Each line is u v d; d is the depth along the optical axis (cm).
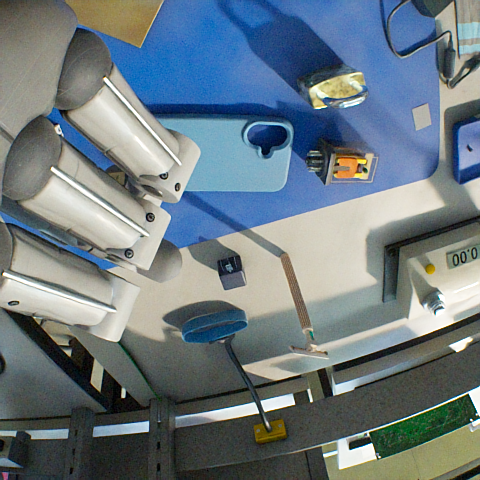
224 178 34.3
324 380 132.7
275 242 41.3
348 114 32.2
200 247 40.8
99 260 40.4
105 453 64.0
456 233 41.4
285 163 33.8
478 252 40.1
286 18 26.4
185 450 53.8
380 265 45.4
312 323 51.3
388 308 51.3
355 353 58.0
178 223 38.3
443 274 41.0
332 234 41.4
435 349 62.5
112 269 41.6
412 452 198.4
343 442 88.1
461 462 178.1
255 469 55.3
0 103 6.5
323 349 55.9
